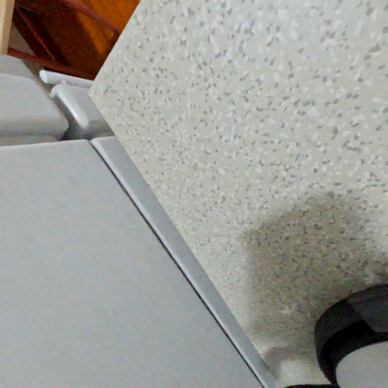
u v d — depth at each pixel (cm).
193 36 10.3
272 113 10.7
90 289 14.1
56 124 16.3
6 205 11.8
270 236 14.7
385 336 11.7
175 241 23.7
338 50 8.5
